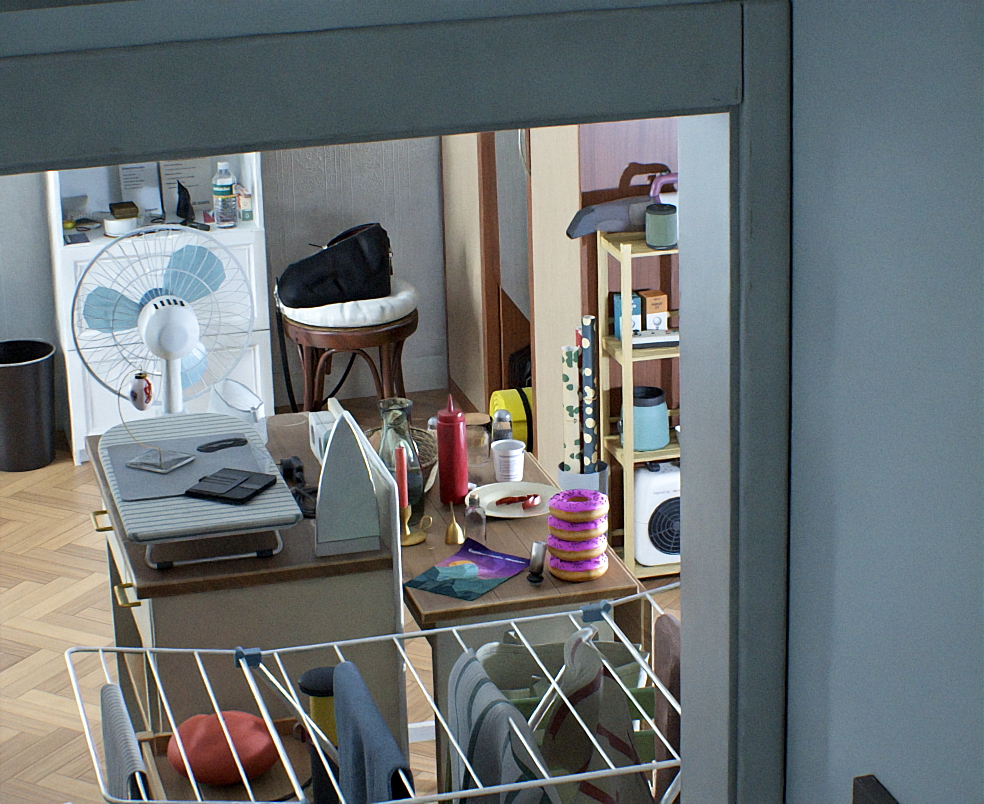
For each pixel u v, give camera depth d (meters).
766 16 1.969
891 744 1.939
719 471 2.116
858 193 1.890
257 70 1.879
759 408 2.067
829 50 1.913
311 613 4.346
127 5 1.855
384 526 4.373
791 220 2.033
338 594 4.348
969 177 1.696
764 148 2.002
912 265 1.806
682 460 2.210
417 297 7.358
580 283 6.339
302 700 4.390
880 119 1.833
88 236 7.261
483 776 3.609
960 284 1.730
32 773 5.487
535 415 6.901
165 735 4.274
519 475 4.982
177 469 4.497
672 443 6.354
